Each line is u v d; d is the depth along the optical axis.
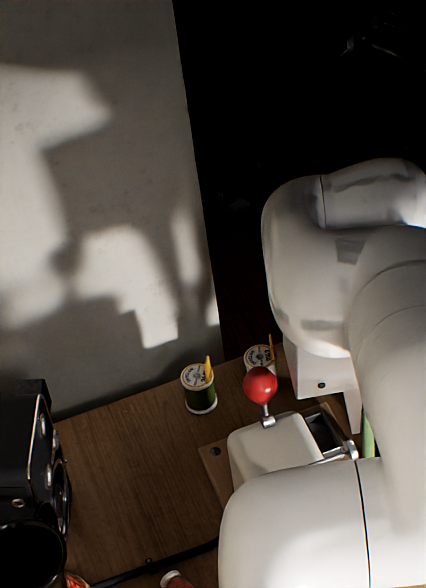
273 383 1.117
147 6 1.075
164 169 1.206
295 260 0.873
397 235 0.868
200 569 1.202
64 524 1.235
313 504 0.809
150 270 1.294
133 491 1.259
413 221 0.932
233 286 2.482
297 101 2.381
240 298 2.463
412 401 0.759
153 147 1.184
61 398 1.388
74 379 1.373
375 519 0.803
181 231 1.270
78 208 1.207
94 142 1.158
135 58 1.108
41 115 1.119
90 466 1.281
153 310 1.337
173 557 1.203
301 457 1.128
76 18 1.062
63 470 1.230
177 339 1.380
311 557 0.806
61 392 1.381
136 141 1.172
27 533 1.076
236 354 2.389
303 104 2.376
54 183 1.177
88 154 1.165
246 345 2.398
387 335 0.786
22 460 1.104
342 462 0.835
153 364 1.396
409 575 0.817
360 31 2.425
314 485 0.816
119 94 1.129
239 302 2.458
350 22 2.440
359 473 0.818
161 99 1.148
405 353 0.763
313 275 0.861
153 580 1.201
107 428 1.305
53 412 1.400
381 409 0.773
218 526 1.225
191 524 1.230
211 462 1.252
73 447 1.297
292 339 0.889
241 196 2.277
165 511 1.242
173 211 1.248
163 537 1.226
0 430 1.125
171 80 1.137
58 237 1.224
